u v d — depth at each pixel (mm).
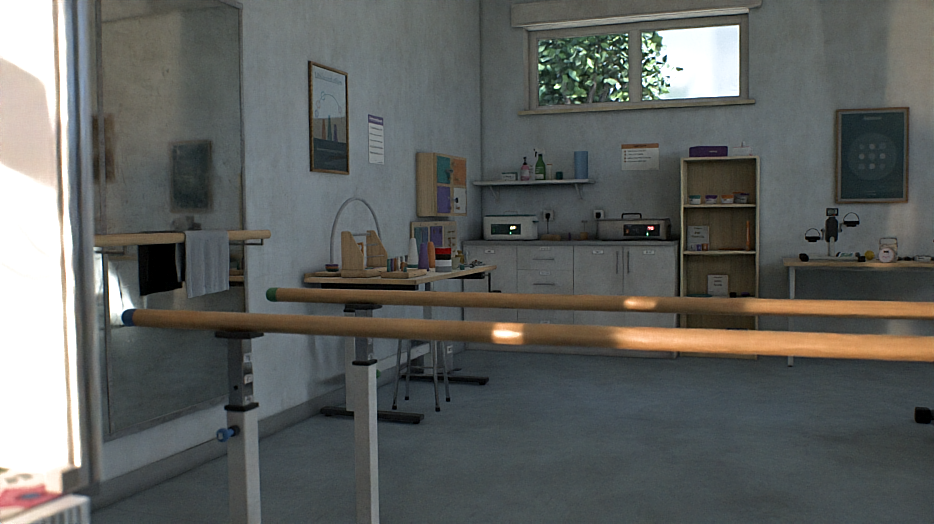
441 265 4689
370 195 5154
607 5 6618
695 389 5097
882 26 5990
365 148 5082
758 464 3537
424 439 4016
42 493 957
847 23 6070
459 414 4522
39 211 1017
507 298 2376
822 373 5544
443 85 6274
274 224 4158
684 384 5253
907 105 5966
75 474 973
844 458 3597
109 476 3114
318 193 4561
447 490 3257
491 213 7108
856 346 1482
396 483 3349
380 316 5306
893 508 2965
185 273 3392
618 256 6246
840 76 6109
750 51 6317
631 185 6689
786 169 6280
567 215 6884
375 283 4242
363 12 5031
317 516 2978
